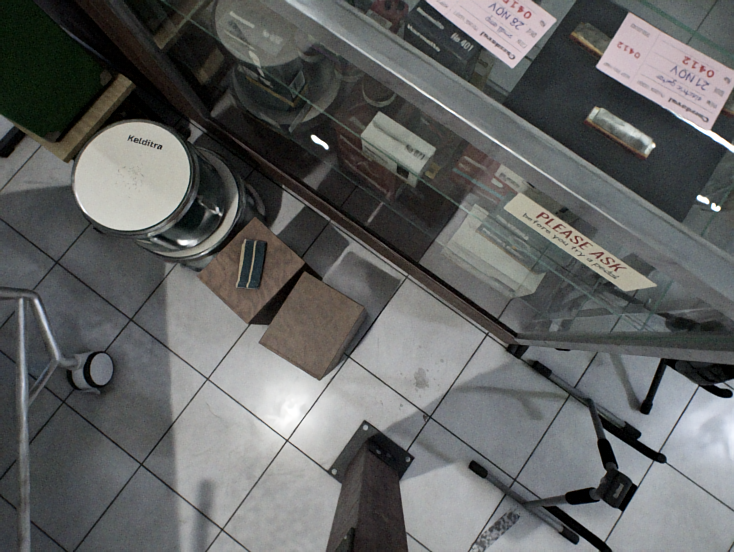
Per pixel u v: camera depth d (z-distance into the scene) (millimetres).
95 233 1216
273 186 1240
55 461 1126
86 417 1142
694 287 320
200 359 1167
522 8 325
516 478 1130
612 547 1105
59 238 1213
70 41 820
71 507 1109
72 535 1100
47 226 1217
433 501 1118
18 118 826
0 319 1178
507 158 330
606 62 317
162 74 893
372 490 800
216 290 904
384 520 708
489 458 1135
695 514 1119
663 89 316
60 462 1125
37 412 1143
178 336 1175
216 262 912
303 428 1143
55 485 1117
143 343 1172
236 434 1139
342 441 1138
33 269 1199
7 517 1105
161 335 1175
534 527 1111
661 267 325
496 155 336
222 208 977
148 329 1177
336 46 347
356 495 770
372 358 1171
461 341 1179
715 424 1152
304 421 1145
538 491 1124
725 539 1110
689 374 892
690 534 1112
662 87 316
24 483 858
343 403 1153
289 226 1223
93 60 883
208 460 1129
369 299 1194
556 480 1128
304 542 1101
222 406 1149
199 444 1135
